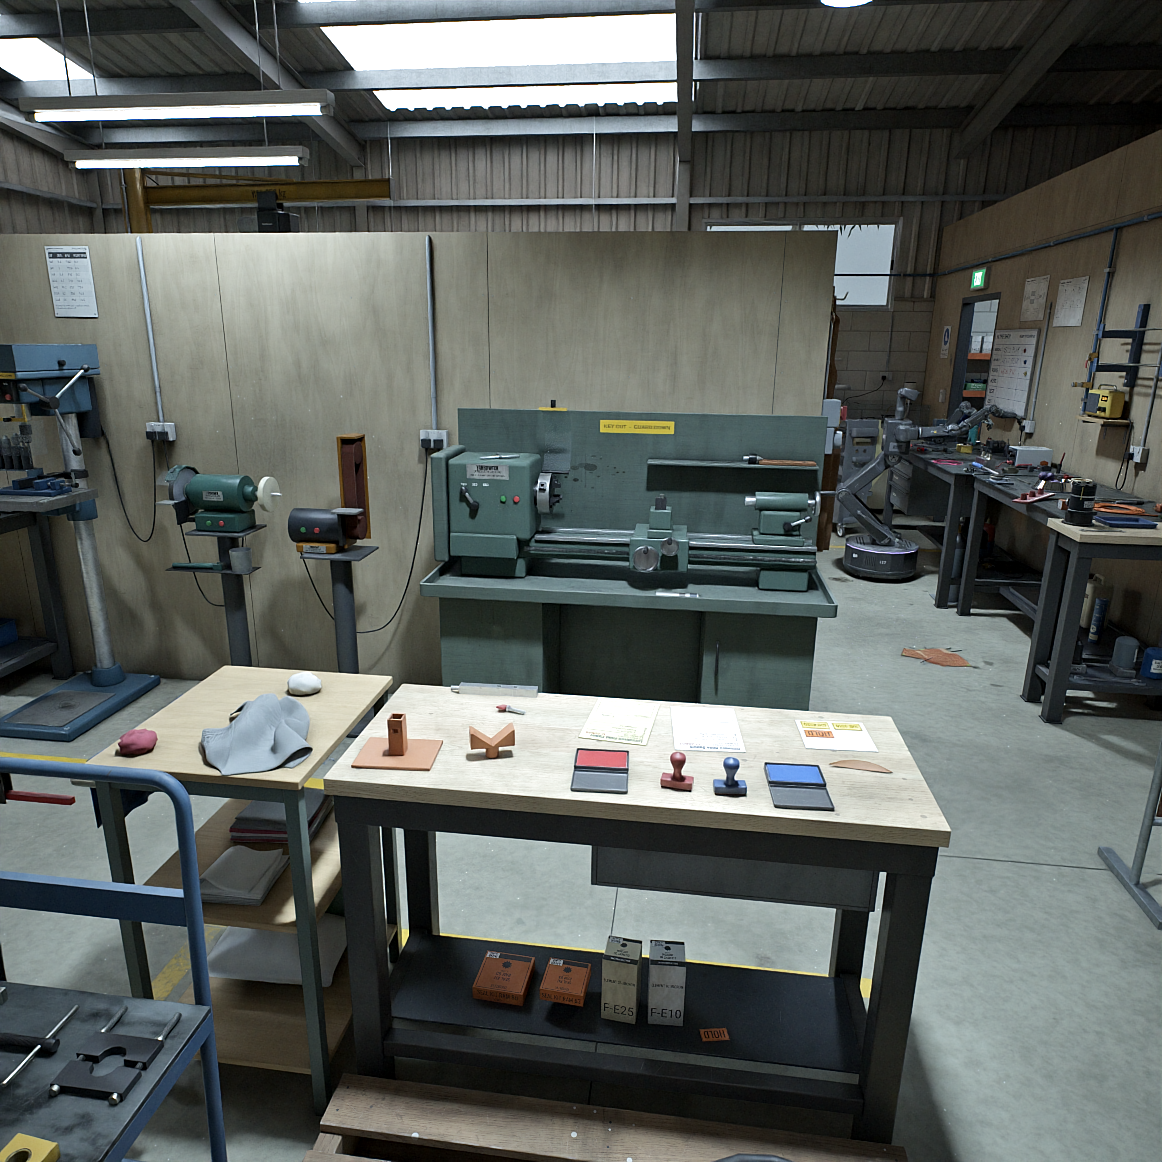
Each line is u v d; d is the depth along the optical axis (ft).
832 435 11.071
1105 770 10.963
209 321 11.781
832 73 22.345
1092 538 11.453
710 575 10.705
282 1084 6.215
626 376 11.206
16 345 10.498
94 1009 4.417
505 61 23.189
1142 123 24.727
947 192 26.329
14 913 8.012
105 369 12.196
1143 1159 5.721
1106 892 8.514
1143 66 21.360
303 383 11.846
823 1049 5.772
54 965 7.358
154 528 12.811
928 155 26.116
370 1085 5.659
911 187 26.427
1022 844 9.315
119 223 30.207
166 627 13.273
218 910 5.676
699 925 7.961
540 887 8.485
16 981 7.172
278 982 6.294
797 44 21.790
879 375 28.106
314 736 5.735
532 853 9.045
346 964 6.837
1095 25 20.576
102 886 4.603
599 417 10.865
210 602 12.747
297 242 11.307
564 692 11.718
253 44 21.221
